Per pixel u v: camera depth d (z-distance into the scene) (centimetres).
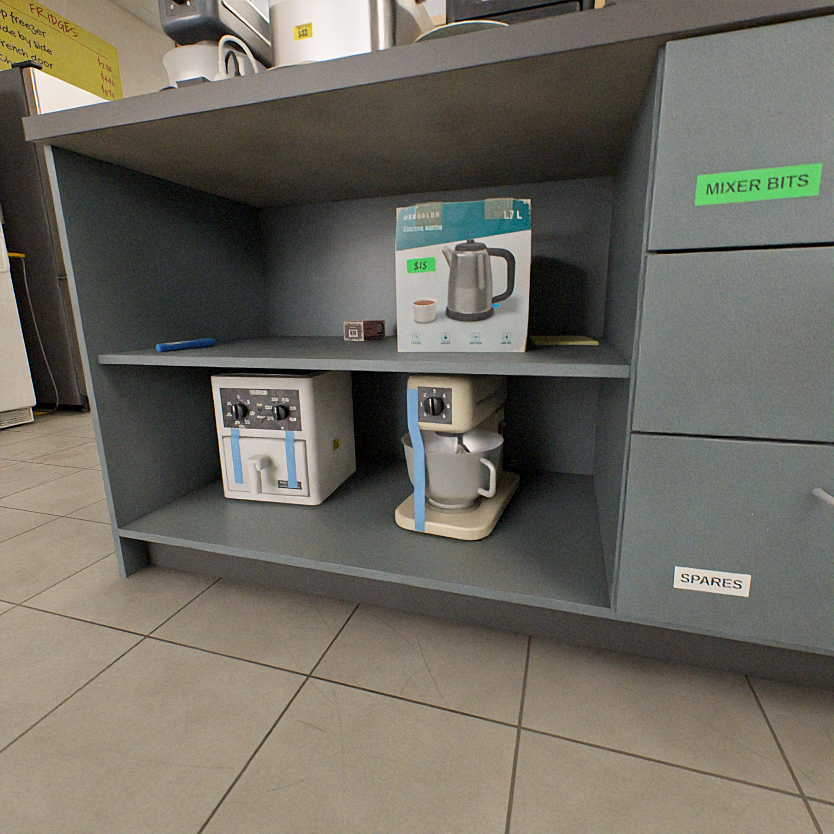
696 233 56.0
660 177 55.9
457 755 61.5
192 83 76.6
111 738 64.7
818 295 53.8
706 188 54.7
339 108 70.8
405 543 92.5
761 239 54.3
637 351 61.8
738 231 54.7
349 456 126.7
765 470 59.4
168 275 110.0
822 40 49.0
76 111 77.3
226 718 67.6
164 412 111.0
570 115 74.9
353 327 119.5
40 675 76.2
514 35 56.4
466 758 61.0
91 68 342.7
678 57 52.9
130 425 102.4
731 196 54.2
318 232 135.6
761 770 58.9
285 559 88.9
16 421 240.2
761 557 61.7
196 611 91.6
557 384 125.0
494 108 71.7
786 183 52.4
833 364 54.8
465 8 82.7
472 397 88.5
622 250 83.3
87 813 55.1
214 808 55.4
